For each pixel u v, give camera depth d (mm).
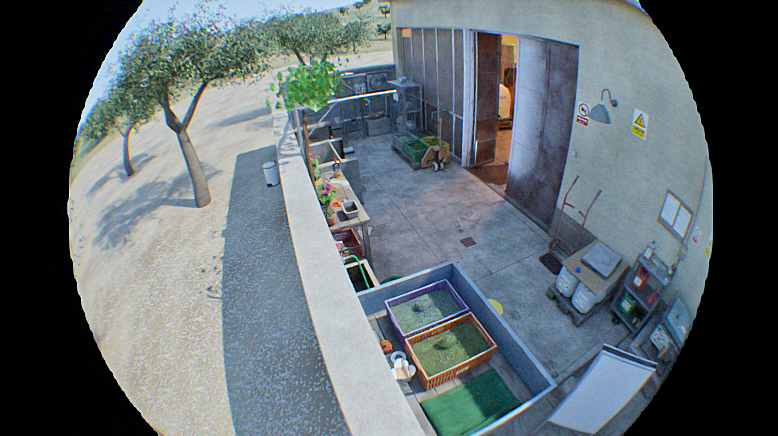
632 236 2624
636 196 2481
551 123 3629
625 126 2397
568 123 3341
